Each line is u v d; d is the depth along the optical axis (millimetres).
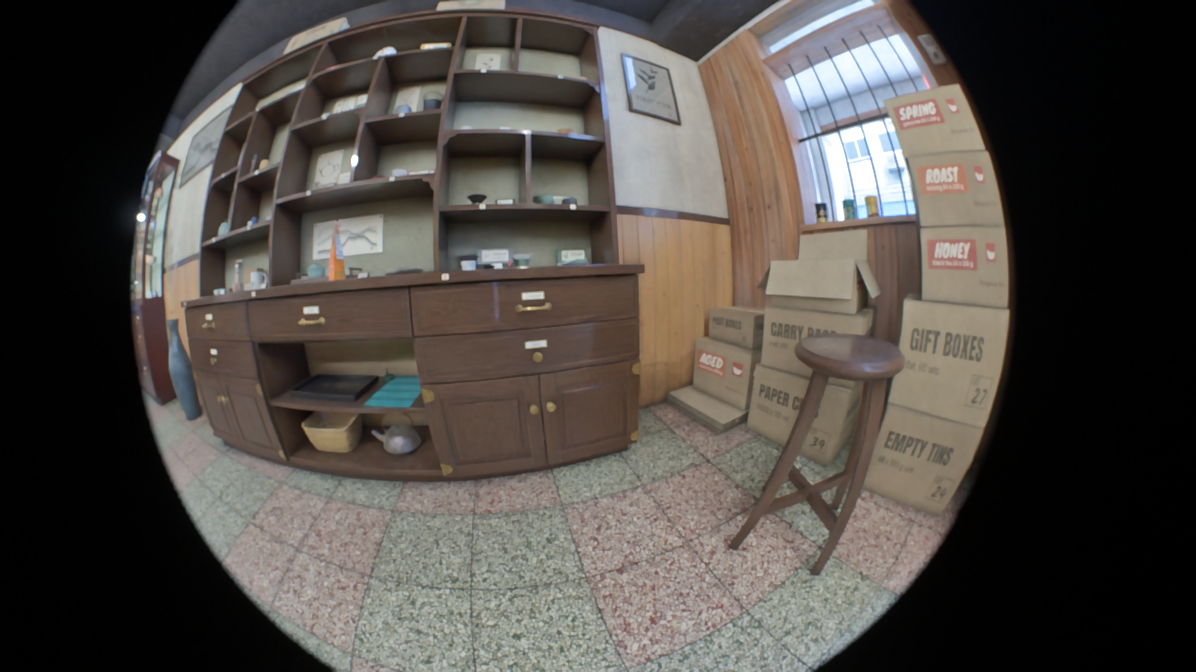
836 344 407
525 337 814
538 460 842
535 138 965
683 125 1449
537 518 659
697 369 1423
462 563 444
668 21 1180
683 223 1445
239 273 654
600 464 942
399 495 663
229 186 501
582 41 1065
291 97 541
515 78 918
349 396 694
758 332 1120
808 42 633
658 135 1389
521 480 850
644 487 780
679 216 1431
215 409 330
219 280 545
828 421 620
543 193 1183
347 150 866
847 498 246
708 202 1521
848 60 891
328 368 889
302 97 561
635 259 1354
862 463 249
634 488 782
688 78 1468
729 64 1217
